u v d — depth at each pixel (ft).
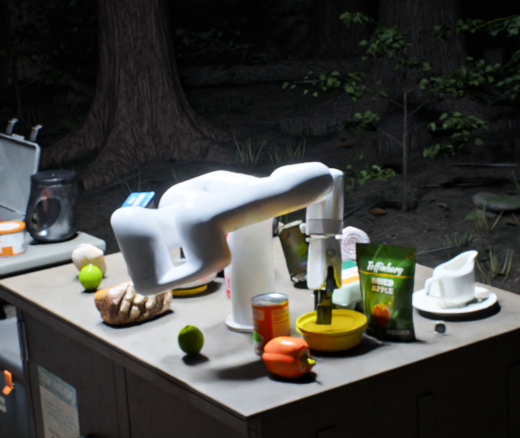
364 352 8.187
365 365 7.963
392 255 8.291
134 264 7.883
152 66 29.114
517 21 16.930
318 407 7.661
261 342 8.191
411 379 8.048
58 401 10.006
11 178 14.773
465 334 8.390
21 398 11.818
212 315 9.109
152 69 29.127
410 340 8.337
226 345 8.482
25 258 13.435
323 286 8.506
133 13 28.762
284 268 10.130
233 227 8.003
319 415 7.676
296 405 7.515
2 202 14.920
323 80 21.795
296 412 7.573
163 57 29.197
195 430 8.147
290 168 8.403
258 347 8.220
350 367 7.947
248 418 7.332
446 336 8.376
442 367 8.182
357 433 7.871
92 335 8.923
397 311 8.289
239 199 8.006
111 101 29.323
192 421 8.158
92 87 40.461
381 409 7.949
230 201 7.967
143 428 8.794
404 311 8.286
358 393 7.820
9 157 14.859
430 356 8.056
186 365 8.167
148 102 29.186
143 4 28.787
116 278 10.163
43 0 36.542
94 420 9.483
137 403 8.798
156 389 8.508
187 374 8.012
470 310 8.628
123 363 8.582
